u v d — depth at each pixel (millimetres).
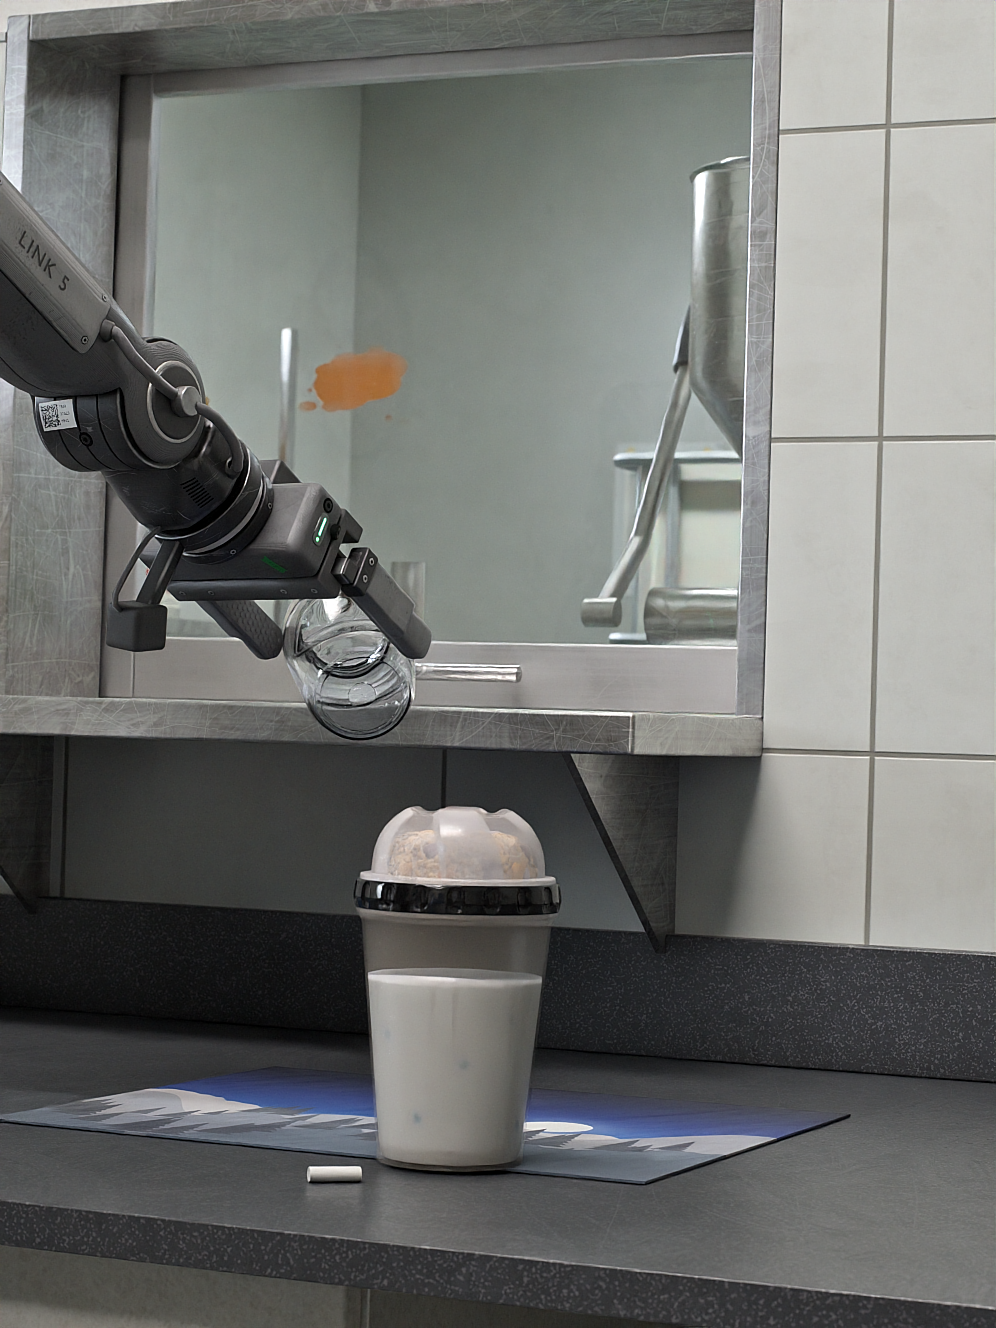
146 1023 2090
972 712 1904
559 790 2020
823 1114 1679
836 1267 1203
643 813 1930
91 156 2295
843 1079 1874
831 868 1939
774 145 1971
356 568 1649
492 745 1799
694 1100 1744
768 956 1938
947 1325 1134
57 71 2251
